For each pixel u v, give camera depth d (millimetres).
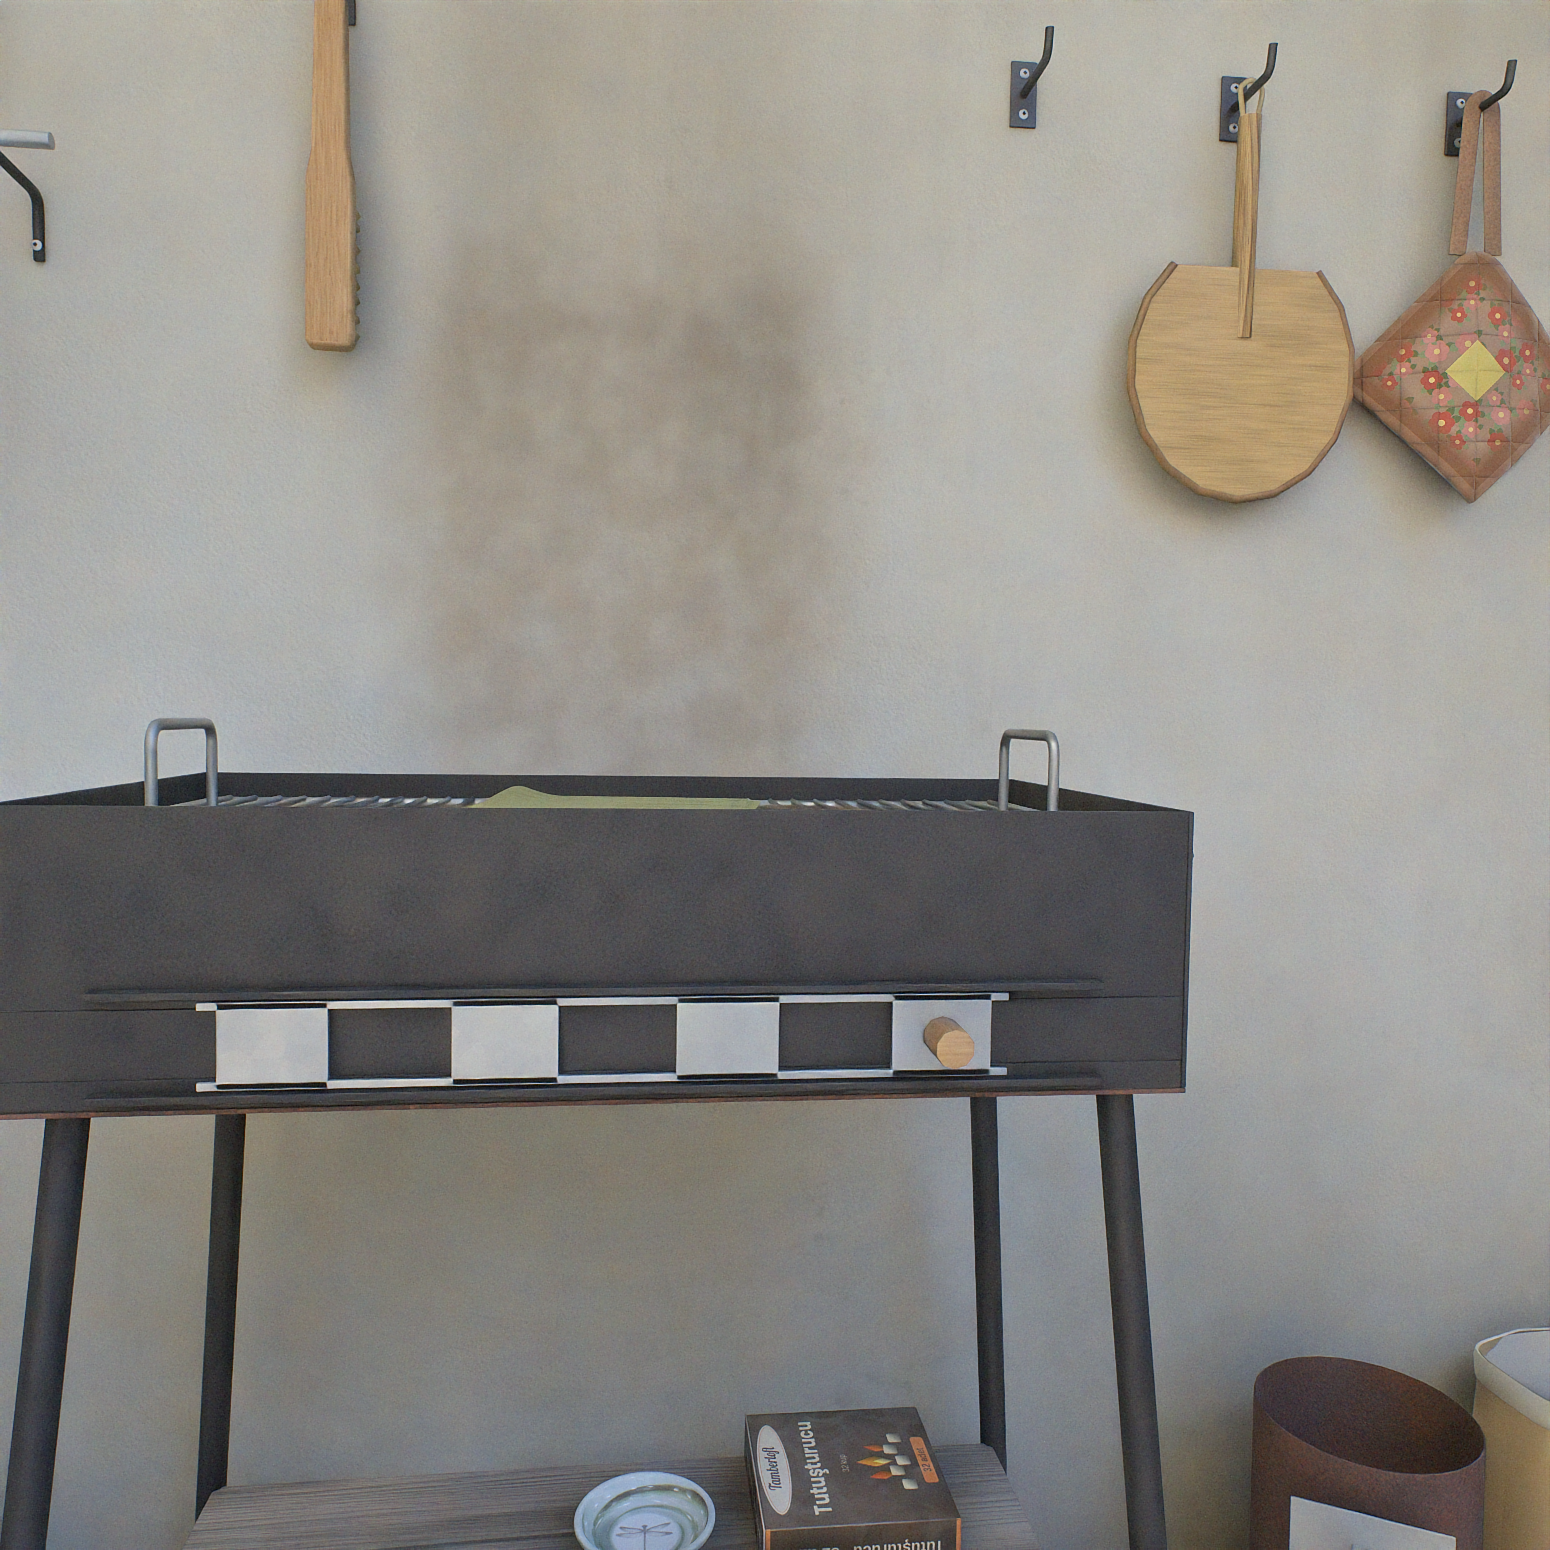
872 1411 962
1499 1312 1119
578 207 979
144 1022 594
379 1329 1006
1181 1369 1087
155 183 943
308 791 893
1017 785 935
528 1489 915
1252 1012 1078
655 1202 1027
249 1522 876
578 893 614
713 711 1012
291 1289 997
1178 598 1051
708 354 996
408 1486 918
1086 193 1024
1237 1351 1092
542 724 996
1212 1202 1082
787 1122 1036
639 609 1000
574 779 915
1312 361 1016
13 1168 968
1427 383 1030
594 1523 856
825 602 1017
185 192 945
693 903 620
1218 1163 1081
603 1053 619
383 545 975
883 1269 1052
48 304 939
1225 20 1029
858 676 1024
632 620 1000
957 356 1019
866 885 630
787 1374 1047
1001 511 1030
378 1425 1010
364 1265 1002
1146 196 1030
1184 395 1005
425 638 983
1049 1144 1063
